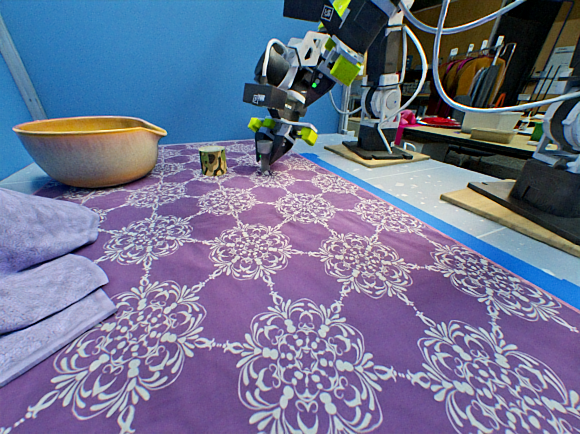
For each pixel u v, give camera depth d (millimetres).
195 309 191
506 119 1679
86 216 285
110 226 298
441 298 207
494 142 1579
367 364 156
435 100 4863
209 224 307
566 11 5243
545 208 319
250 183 438
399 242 280
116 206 346
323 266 240
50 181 426
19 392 139
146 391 140
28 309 172
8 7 481
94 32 544
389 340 171
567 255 266
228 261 244
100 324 178
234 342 168
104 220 311
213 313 188
